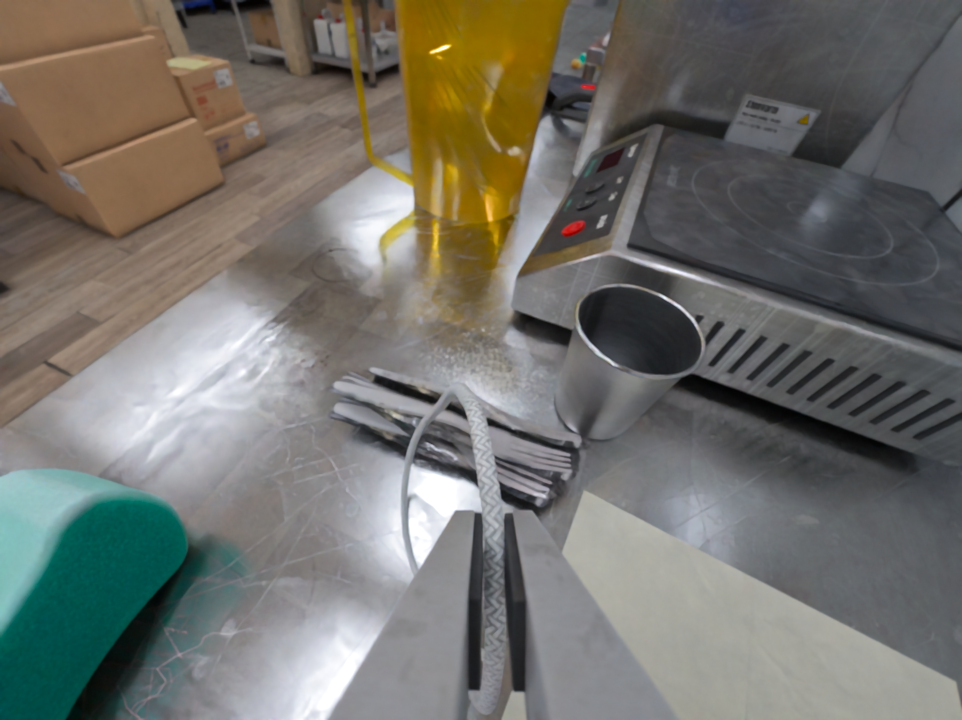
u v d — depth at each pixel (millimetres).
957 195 400
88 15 1378
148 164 1661
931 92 527
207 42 3701
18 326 1315
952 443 283
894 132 576
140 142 1605
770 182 391
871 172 598
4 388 1160
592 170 470
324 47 3161
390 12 3531
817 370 287
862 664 221
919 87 555
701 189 366
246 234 1753
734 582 245
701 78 463
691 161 409
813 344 276
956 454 288
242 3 4986
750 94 456
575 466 270
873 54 394
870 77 407
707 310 292
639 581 241
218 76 1986
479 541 76
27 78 1263
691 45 446
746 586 244
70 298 1418
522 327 378
